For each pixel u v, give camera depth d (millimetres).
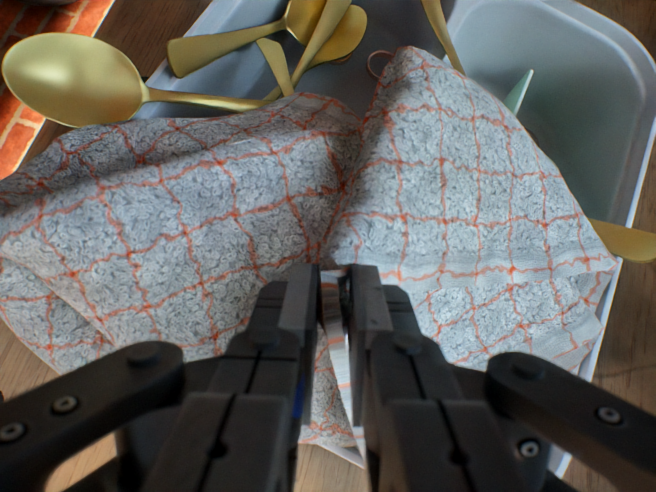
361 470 302
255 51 257
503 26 263
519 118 300
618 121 249
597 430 61
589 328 178
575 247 167
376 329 87
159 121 165
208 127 167
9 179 157
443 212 139
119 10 380
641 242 179
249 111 182
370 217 124
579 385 71
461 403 58
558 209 167
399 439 52
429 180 136
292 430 81
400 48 153
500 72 291
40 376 288
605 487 325
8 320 153
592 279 190
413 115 136
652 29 479
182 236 135
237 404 56
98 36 369
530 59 275
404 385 69
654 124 227
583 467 327
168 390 71
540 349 176
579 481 324
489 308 170
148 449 72
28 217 125
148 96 184
